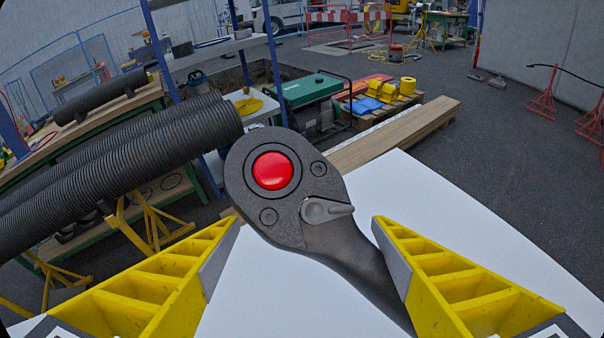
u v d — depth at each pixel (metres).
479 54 3.134
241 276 0.342
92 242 1.144
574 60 1.829
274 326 0.277
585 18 1.440
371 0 11.397
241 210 0.089
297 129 1.864
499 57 2.854
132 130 0.847
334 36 6.487
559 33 1.857
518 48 2.514
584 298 0.188
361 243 0.092
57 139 0.796
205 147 0.841
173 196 1.393
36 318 0.239
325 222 0.093
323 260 0.091
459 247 0.330
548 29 1.972
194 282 0.062
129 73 0.982
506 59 2.769
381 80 2.576
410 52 4.394
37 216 0.523
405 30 7.045
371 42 5.386
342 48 4.966
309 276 0.334
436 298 0.050
